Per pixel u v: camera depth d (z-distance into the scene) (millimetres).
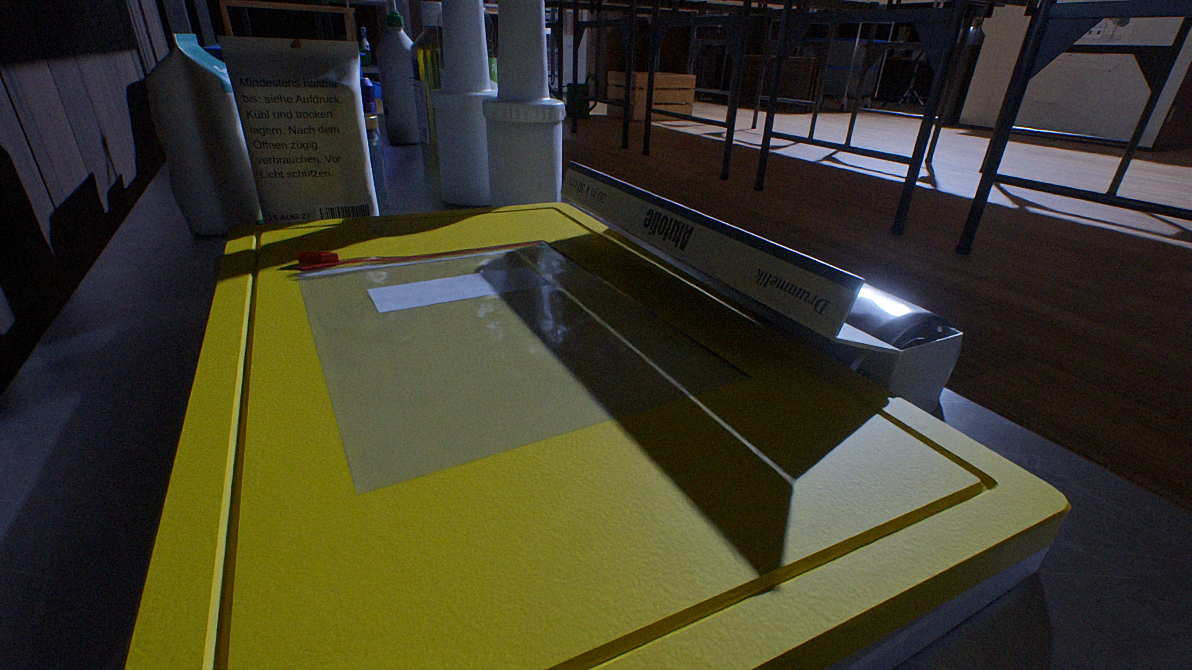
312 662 159
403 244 486
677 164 2564
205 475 224
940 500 228
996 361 975
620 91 4102
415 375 297
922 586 191
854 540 208
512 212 593
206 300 466
